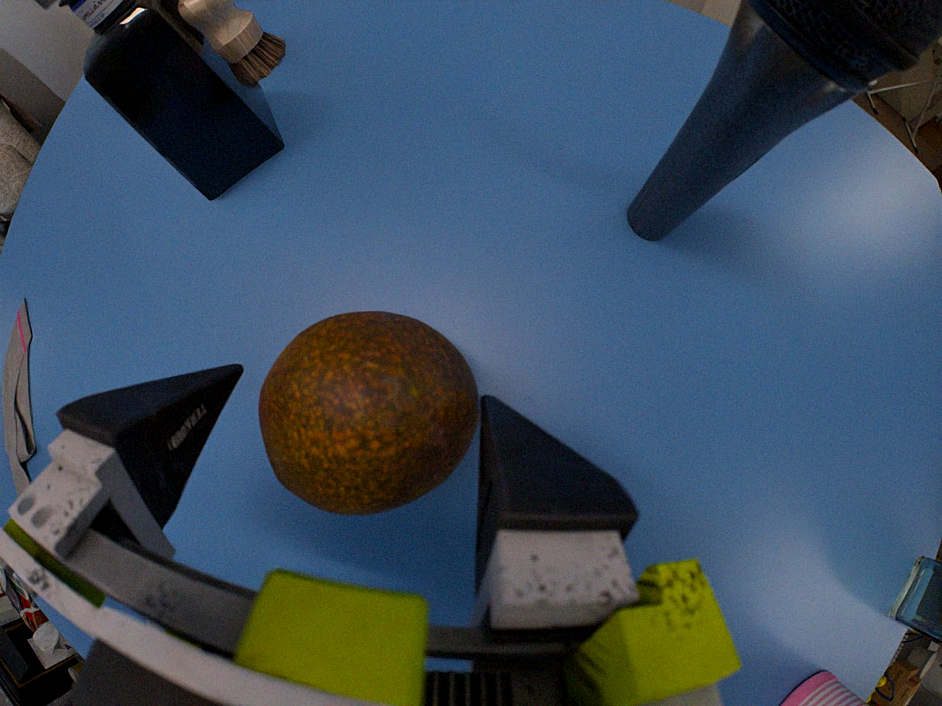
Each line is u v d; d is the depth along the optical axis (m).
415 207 0.175
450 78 0.183
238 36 0.154
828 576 0.139
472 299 0.169
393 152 0.179
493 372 0.165
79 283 0.189
